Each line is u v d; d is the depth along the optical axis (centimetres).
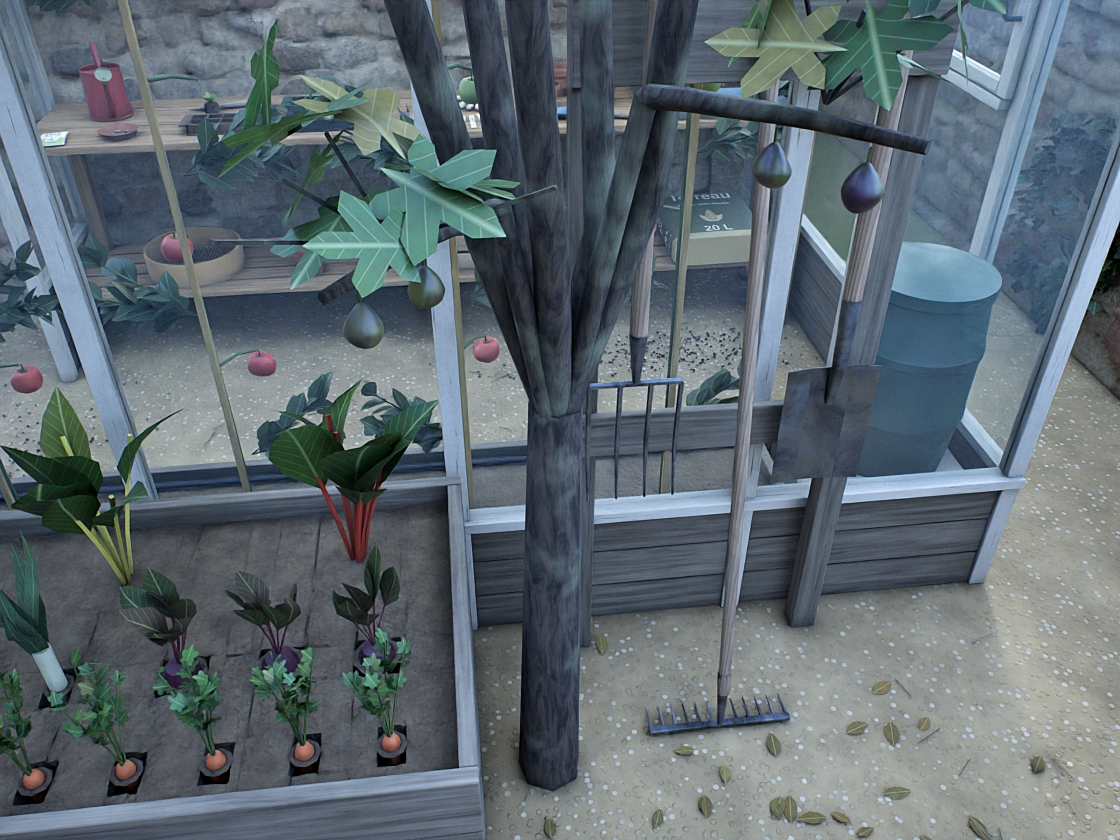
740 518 187.4
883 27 86.0
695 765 207.3
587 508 207.2
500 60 130.9
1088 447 301.6
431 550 190.9
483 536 221.7
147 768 150.4
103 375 183.6
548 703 187.2
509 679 226.2
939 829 194.6
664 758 208.8
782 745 211.2
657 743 211.9
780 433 191.4
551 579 169.3
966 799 200.3
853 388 187.9
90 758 151.8
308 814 141.7
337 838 146.3
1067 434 307.3
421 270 110.5
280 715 144.0
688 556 234.0
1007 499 234.4
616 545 228.7
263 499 196.2
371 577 162.9
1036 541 265.7
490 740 212.5
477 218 90.5
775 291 190.9
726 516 227.5
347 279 99.6
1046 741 212.3
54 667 159.2
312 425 175.6
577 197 164.4
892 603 246.2
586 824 195.9
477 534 221.1
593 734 213.9
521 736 201.1
